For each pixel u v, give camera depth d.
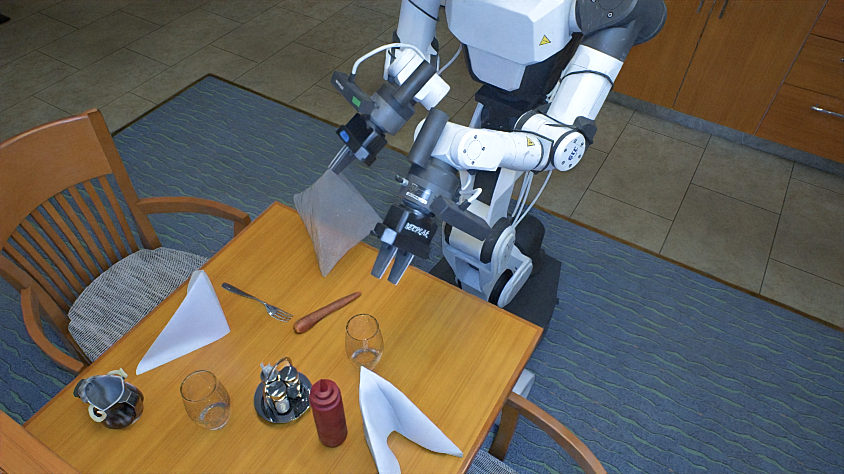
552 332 2.179
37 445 0.985
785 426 1.946
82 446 1.096
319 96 3.180
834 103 2.571
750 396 2.017
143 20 3.708
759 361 2.112
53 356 1.323
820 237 2.535
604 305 2.268
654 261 2.425
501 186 1.485
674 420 1.953
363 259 1.418
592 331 2.186
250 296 1.318
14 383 1.999
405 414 1.053
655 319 2.228
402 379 1.202
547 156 1.110
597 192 2.703
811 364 2.107
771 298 2.306
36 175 1.506
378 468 1.000
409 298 1.342
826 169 2.827
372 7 3.883
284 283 1.364
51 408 1.145
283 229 1.481
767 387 2.042
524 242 2.015
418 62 1.165
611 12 1.038
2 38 3.528
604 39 1.066
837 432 1.935
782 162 2.874
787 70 2.586
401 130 2.990
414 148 0.947
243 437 1.113
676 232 2.539
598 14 1.054
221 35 3.600
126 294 1.654
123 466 1.072
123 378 1.112
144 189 2.660
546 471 1.830
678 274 2.380
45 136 1.501
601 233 2.527
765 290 2.332
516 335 1.279
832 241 2.520
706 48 2.705
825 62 2.490
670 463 1.854
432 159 0.968
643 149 2.923
